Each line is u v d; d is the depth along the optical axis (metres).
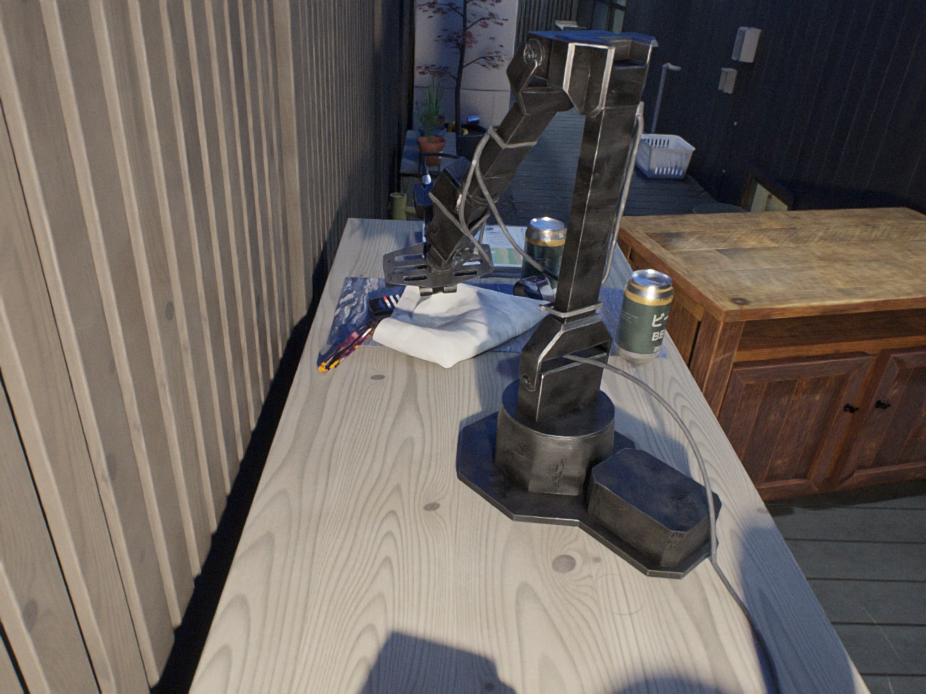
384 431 0.863
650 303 0.977
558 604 0.651
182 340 0.665
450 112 5.526
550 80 0.606
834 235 2.073
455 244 0.857
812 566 1.947
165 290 0.602
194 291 0.677
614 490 0.707
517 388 0.807
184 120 0.632
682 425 0.664
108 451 0.506
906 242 2.055
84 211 0.474
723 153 4.675
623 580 0.680
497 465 0.797
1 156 0.365
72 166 0.439
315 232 1.393
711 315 1.689
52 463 0.428
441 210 0.842
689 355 1.836
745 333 1.857
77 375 0.465
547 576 0.679
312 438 0.844
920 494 2.235
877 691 1.620
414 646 0.605
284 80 0.992
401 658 0.594
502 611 0.641
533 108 0.669
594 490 0.723
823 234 2.075
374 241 1.388
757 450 1.939
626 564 0.697
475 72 5.381
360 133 2.148
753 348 1.789
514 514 0.736
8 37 0.367
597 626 0.632
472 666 0.591
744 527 0.751
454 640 0.612
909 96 2.849
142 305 0.556
